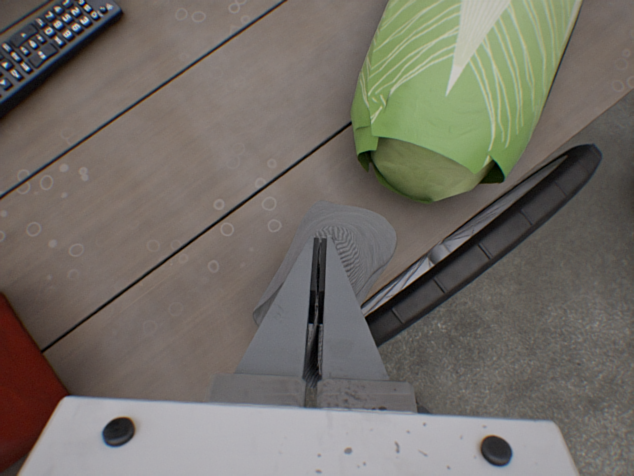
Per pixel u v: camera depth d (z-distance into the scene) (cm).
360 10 46.6
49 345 41.7
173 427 9.9
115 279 42.3
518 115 33.3
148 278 42.4
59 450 9.4
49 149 44.2
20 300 42.0
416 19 33.4
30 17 46.2
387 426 10.2
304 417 10.3
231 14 46.4
